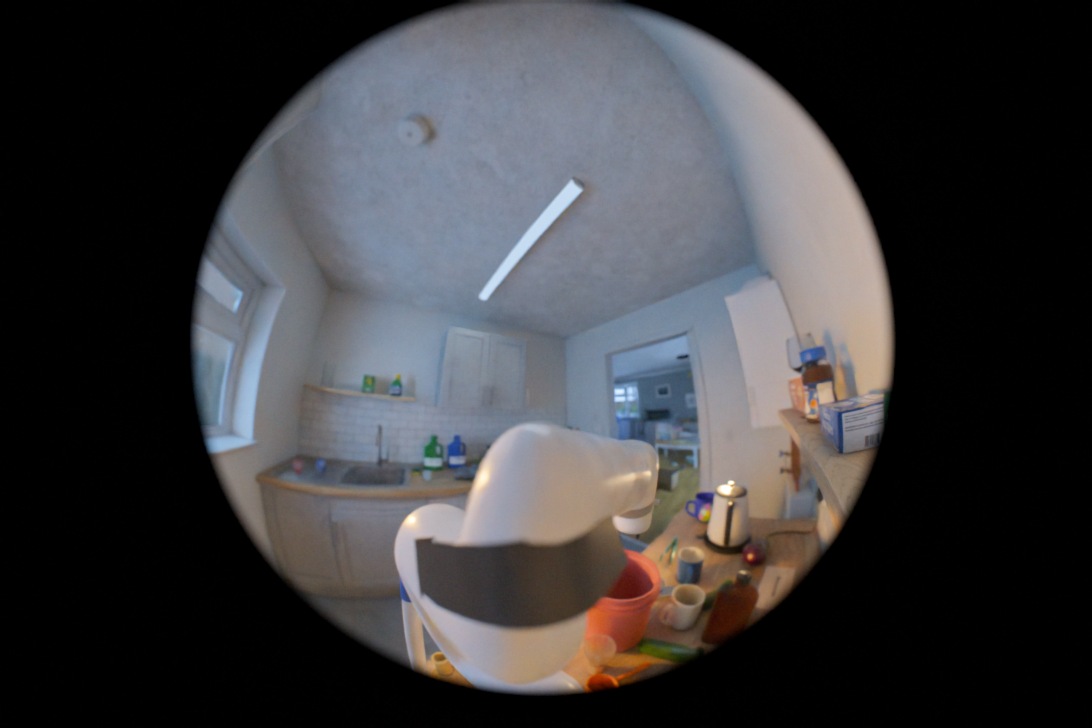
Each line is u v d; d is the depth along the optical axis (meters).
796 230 0.289
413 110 0.392
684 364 4.983
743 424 1.002
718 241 0.944
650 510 0.224
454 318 2.010
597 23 0.173
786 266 0.472
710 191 0.661
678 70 0.255
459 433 1.745
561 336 2.712
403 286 1.455
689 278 1.344
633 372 6.077
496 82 0.358
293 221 0.615
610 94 0.386
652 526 1.633
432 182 0.688
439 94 0.364
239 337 0.475
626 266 1.280
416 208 0.803
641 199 0.782
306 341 1.064
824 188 0.113
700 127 0.417
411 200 0.754
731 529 0.387
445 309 1.895
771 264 0.661
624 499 0.118
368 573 0.613
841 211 0.099
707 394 1.261
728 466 1.006
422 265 1.232
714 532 0.430
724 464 1.033
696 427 4.736
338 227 0.789
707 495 0.644
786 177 0.209
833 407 0.122
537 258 1.232
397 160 0.556
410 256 1.132
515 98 0.413
